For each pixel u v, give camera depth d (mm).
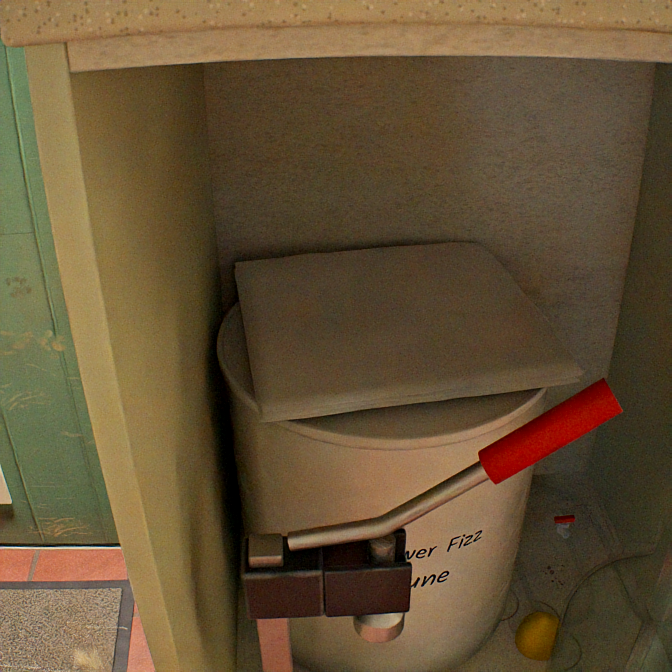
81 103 334
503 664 876
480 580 802
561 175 915
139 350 452
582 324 1024
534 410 730
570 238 958
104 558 1203
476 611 831
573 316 1017
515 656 884
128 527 443
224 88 840
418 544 732
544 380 713
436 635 817
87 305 369
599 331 1031
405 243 949
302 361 728
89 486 1154
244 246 938
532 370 709
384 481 687
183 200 657
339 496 706
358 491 697
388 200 920
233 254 942
